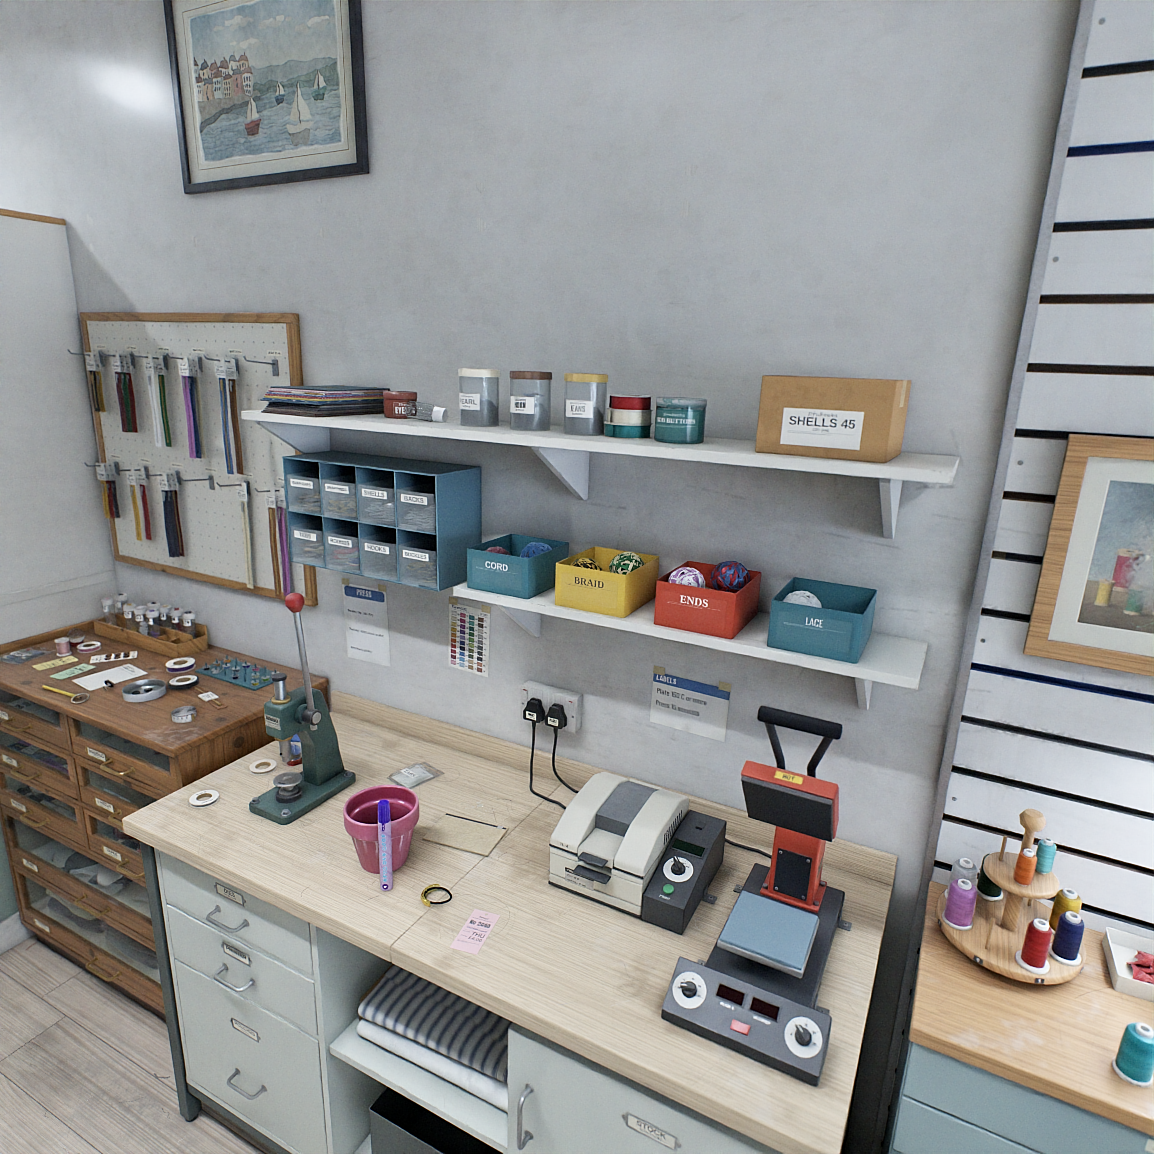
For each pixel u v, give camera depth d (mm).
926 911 1357
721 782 1625
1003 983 1201
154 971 2167
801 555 1433
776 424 1200
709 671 1578
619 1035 1132
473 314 1642
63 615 2370
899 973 1536
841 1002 1205
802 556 1432
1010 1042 1095
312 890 1415
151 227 2042
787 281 1333
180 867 1609
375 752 1912
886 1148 1347
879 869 1484
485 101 1517
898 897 1500
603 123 1418
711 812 1630
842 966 1277
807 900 1355
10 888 2353
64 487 2314
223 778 1774
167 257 2040
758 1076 1074
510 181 1531
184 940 1672
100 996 2214
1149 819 1249
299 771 1814
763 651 1301
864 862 1495
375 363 1796
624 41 1367
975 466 1264
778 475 1418
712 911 1396
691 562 1520
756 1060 1099
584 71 1412
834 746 1489
